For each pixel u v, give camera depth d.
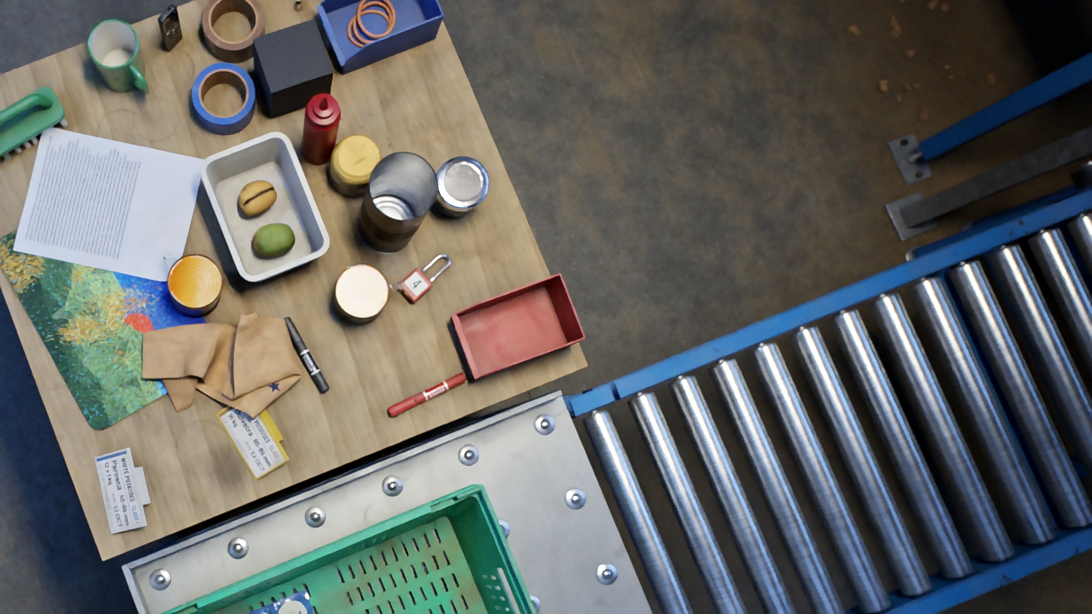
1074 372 1.708
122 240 1.539
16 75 1.568
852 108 2.389
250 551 1.686
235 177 1.549
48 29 2.406
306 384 1.524
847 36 2.406
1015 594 2.285
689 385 1.705
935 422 1.707
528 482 1.697
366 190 1.400
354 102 1.564
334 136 1.451
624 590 1.680
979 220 2.326
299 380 1.524
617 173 2.375
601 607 1.678
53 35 2.405
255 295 1.536
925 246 2.283
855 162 2.377
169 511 1.506
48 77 1.568
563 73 2.397
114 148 1.556
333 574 1.668
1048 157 1.911
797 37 2.405
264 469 1.500
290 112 1.562
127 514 1.487
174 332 1.502
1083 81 1.849
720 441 1.700
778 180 2.373
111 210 1.543
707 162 2.377
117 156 1.555
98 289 1.532
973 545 2.295
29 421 2.320
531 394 2.326
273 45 1.462
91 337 1.526
